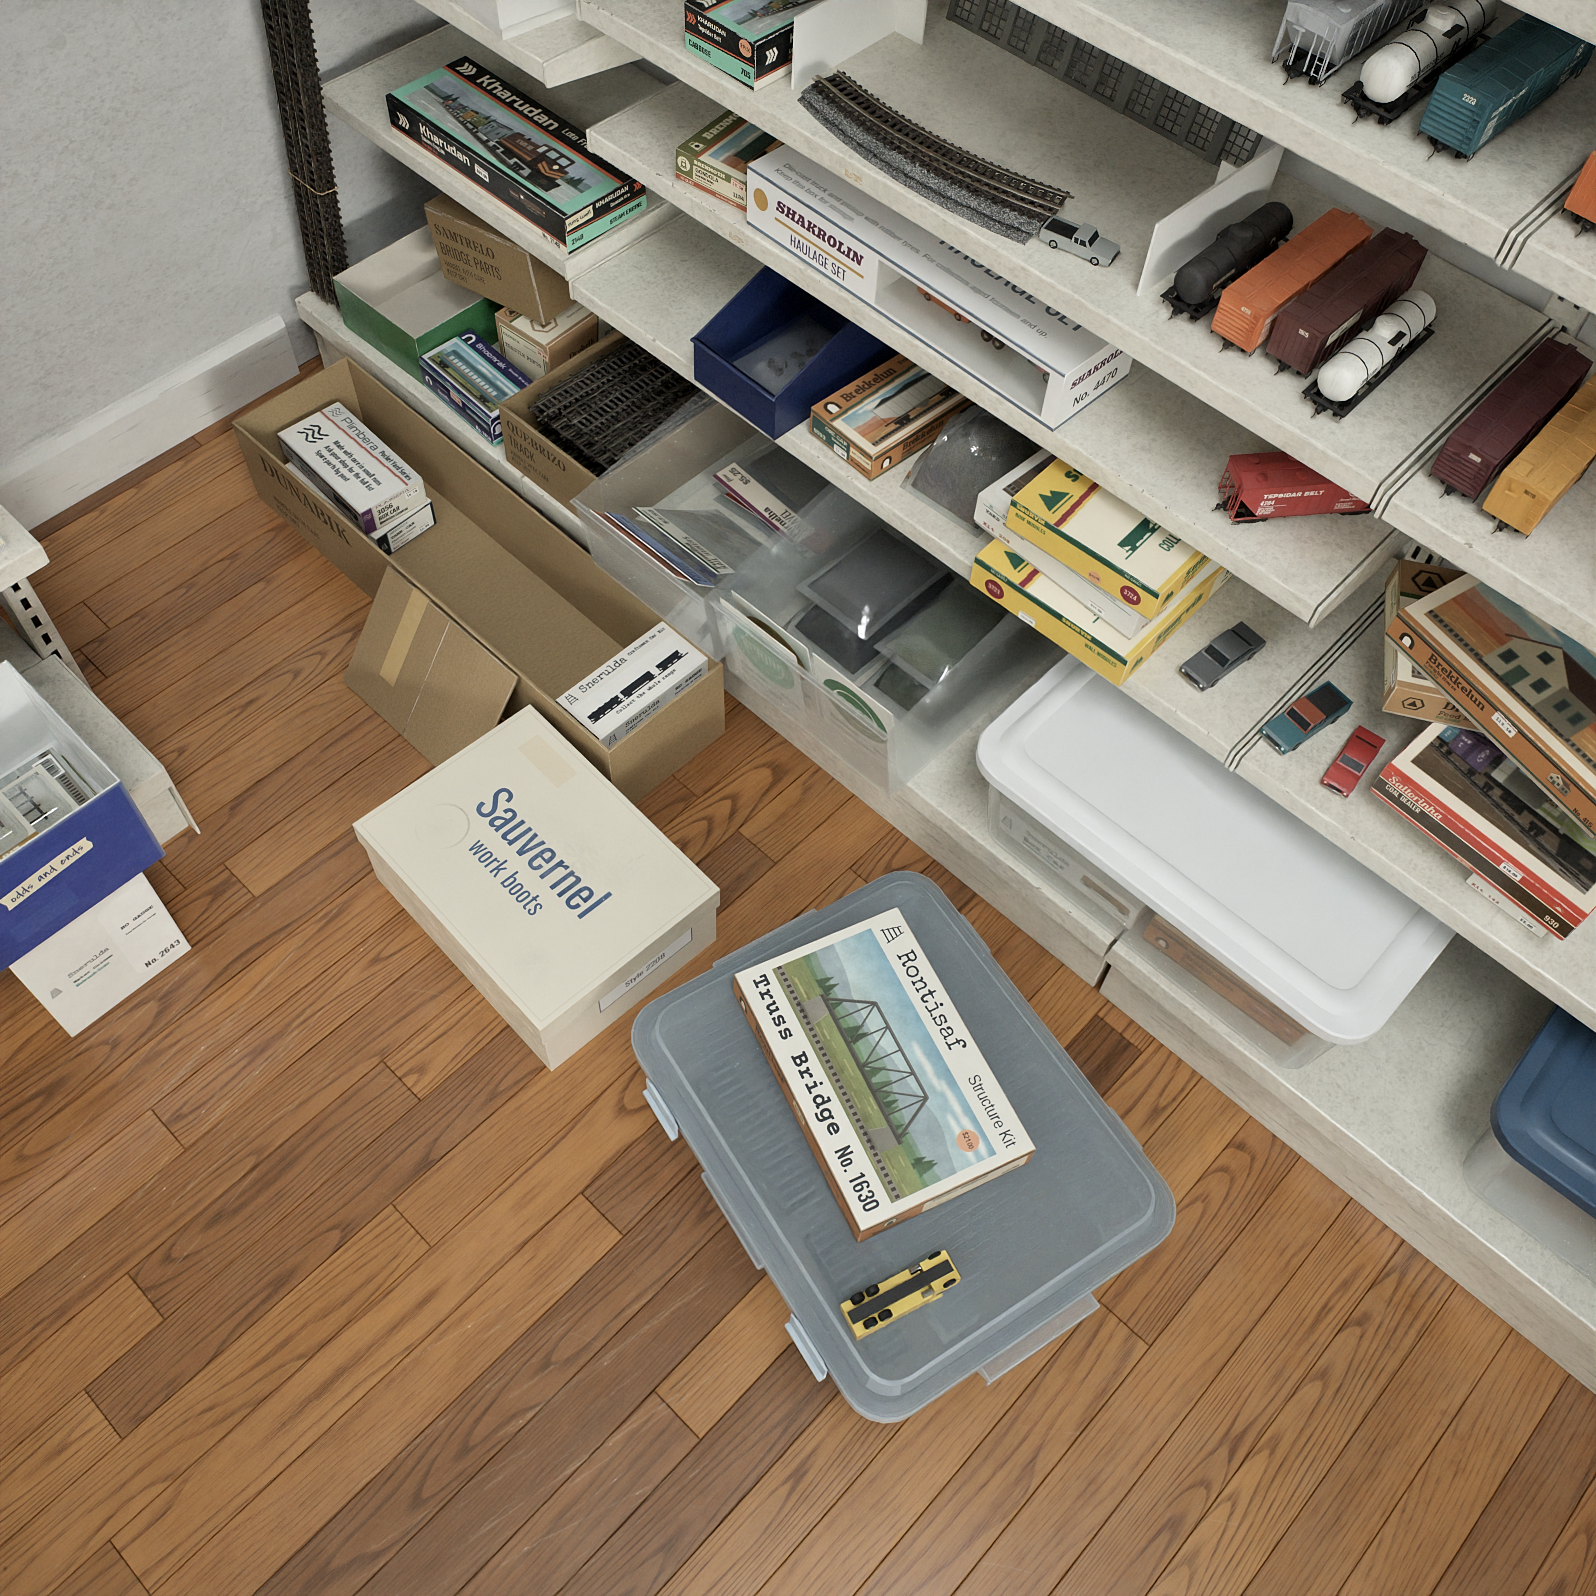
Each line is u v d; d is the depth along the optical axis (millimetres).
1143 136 1221
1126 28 941
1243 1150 1406
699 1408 1261
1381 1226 1372
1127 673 1257
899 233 1249
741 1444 1247
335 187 1792
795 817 1584
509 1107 1397
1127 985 1440
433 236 1685
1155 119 1219
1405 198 879
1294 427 1042
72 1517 1194
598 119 1636
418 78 1664
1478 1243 1248
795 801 1595
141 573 1724
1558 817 1136
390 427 1789
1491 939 1154
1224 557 1163
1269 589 1150
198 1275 1301
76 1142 1360
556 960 1366
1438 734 1174
